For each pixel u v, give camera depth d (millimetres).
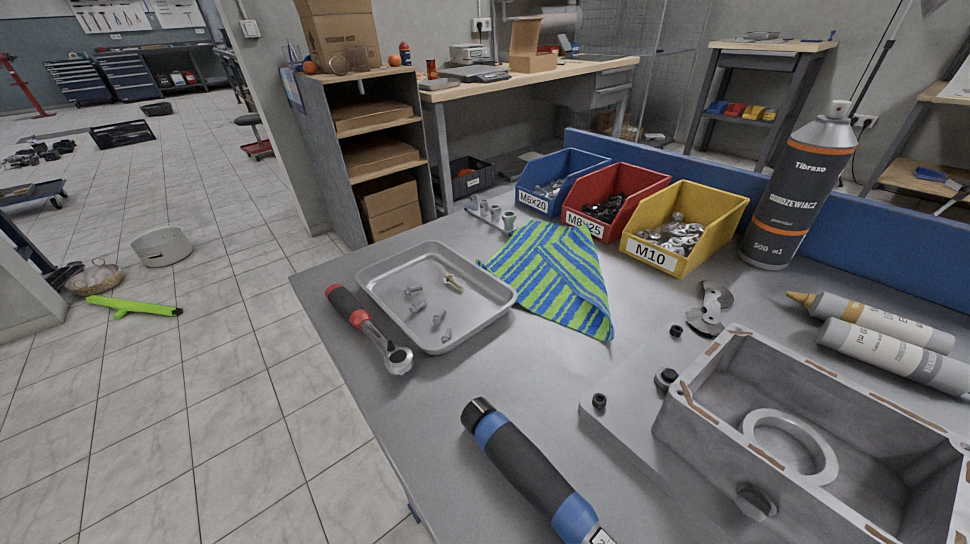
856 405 273
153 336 1733
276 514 1084
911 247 441
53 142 4948
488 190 2479
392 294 503
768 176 538
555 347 414
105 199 3171
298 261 2217
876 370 370
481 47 2322
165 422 1352
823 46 2397
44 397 1466
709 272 515
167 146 4496
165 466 1216
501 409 353
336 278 542
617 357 399
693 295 477
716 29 3113
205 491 1145
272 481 1163
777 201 464
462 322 452
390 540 1019
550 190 743
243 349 1639
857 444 283
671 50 2848
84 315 1882
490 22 2503
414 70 1657
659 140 3306
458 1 2346
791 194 449
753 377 331
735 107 3034
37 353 1671
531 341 423
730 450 249
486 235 626
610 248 577
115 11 7049
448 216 690
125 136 4789
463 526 274
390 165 1849
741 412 314
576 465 307
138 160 4072
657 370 351
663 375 343
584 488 292
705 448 267
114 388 1490
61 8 6651
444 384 380
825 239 506
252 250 2348
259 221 2685
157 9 7382
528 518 276
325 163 1923
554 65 2228
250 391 1451
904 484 262
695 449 275
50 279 2113
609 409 331
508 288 467
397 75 1807
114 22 7104
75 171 3856
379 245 614
